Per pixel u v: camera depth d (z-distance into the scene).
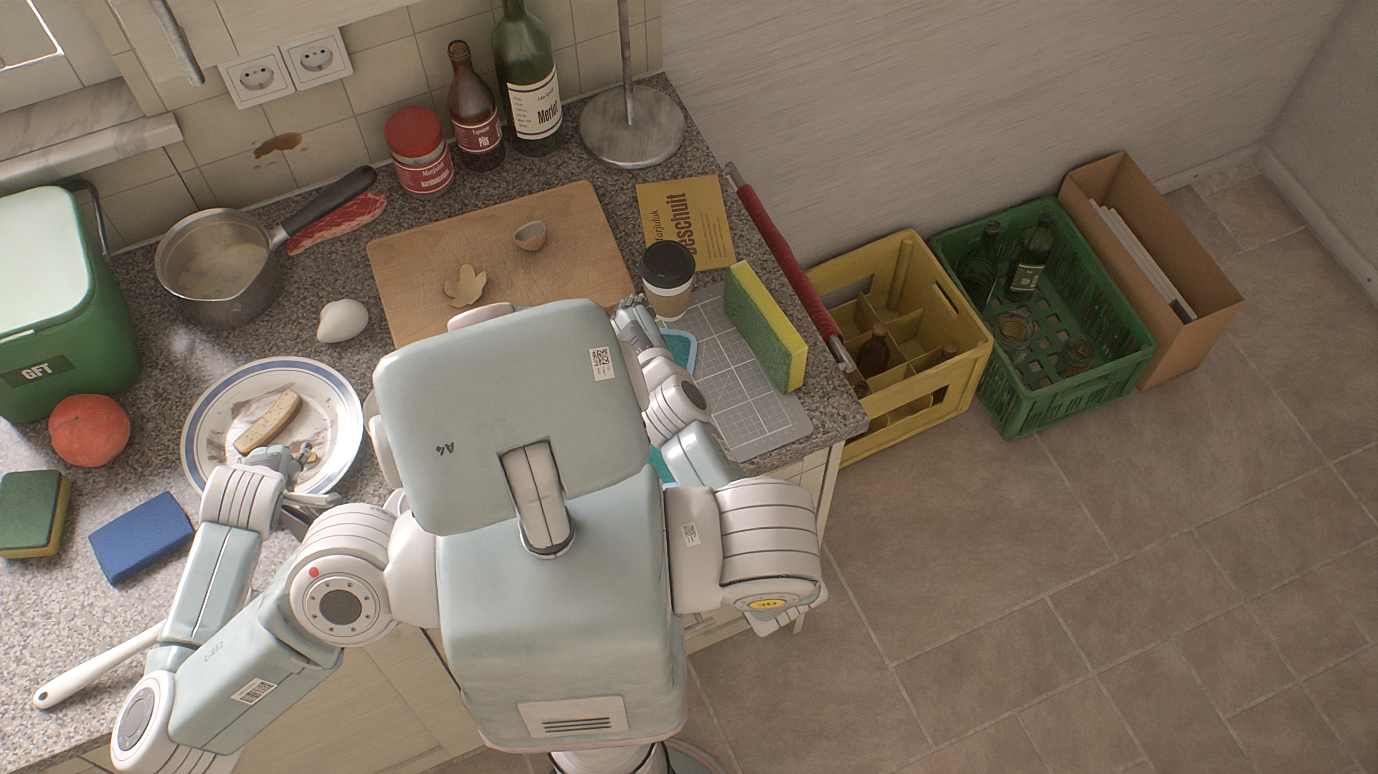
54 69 1.418
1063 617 2.290
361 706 1.668
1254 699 2.215
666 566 0.863
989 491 2.415
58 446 1.380
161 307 1.542
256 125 1.509
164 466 1.434
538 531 0.795
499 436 0.723
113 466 1.434
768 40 1.793
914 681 2.231
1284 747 2.173
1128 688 2.224
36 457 1.440
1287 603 2.302
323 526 0.896
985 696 2.217
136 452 1.443
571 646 0.835
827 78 1.925
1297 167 2.715
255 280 1.487
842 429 1.458
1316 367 2.551
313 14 1.014
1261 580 2.324
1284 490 2.415
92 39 1.407
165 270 1.510
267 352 1.510
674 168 1.650
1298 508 2.397
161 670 0.971
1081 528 2.377
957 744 2.176
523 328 0.732
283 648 0.885
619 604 0.834
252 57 1.408
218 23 0.983
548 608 0.831
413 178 1.581
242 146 1.527
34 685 1.308
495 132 1.591
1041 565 2.340
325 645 0.891
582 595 0.835
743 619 2.069
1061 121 2.338
